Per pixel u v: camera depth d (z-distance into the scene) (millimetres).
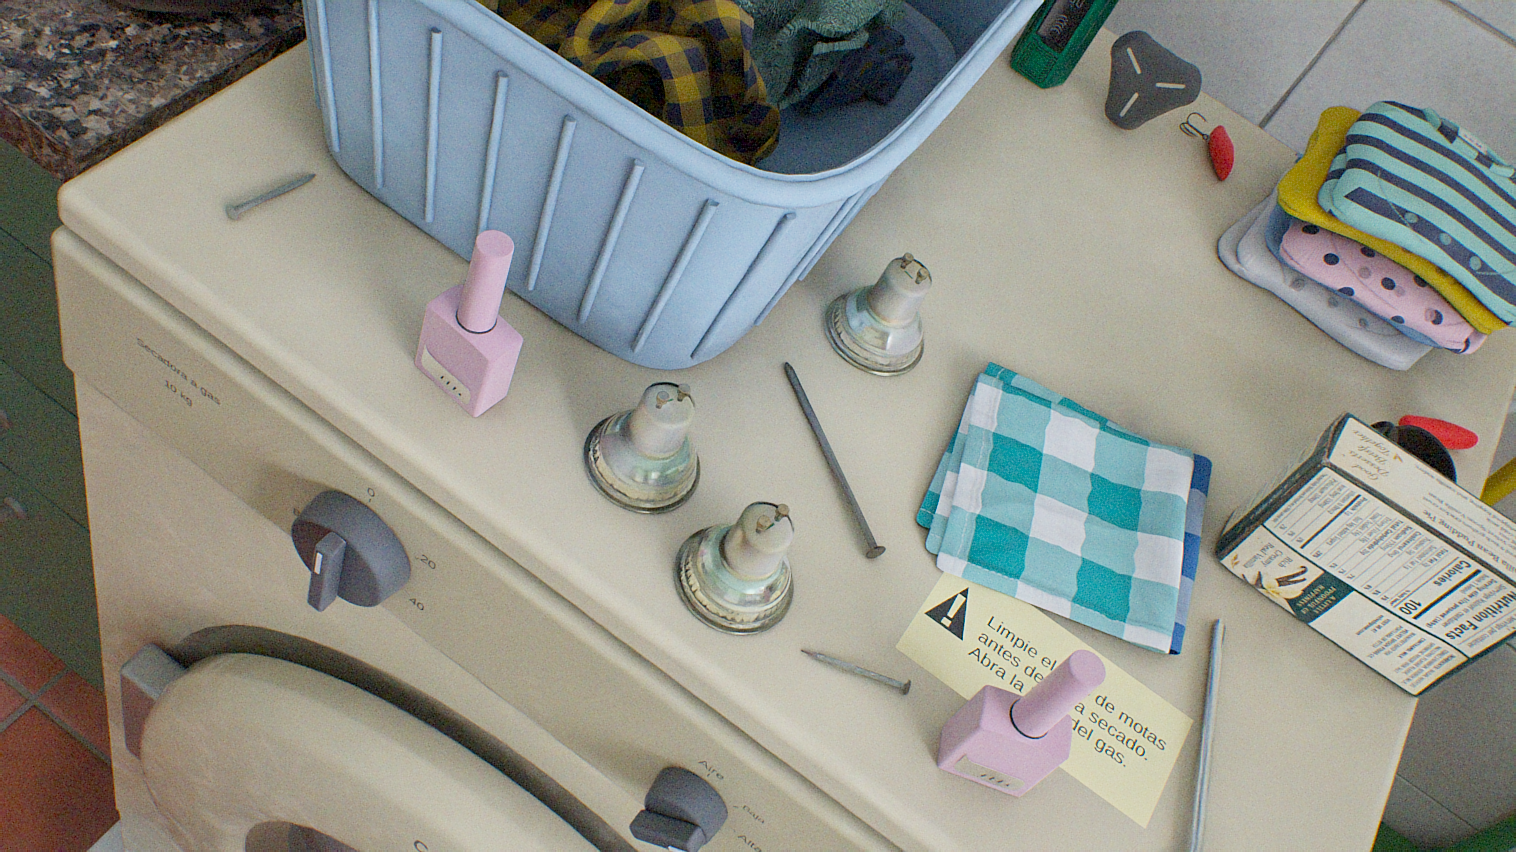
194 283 587
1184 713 606
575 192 549
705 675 554
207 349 602
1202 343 747
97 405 704
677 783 591
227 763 780
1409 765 1304
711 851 630
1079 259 757
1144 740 592
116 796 1132
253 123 644
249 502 665
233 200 616
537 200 566
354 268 614
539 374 610
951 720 558
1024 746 529
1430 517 590
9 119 669
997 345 701
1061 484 648
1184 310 758
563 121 522
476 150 565
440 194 601
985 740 532
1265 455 712
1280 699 626
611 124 497
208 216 607
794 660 566
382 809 700
